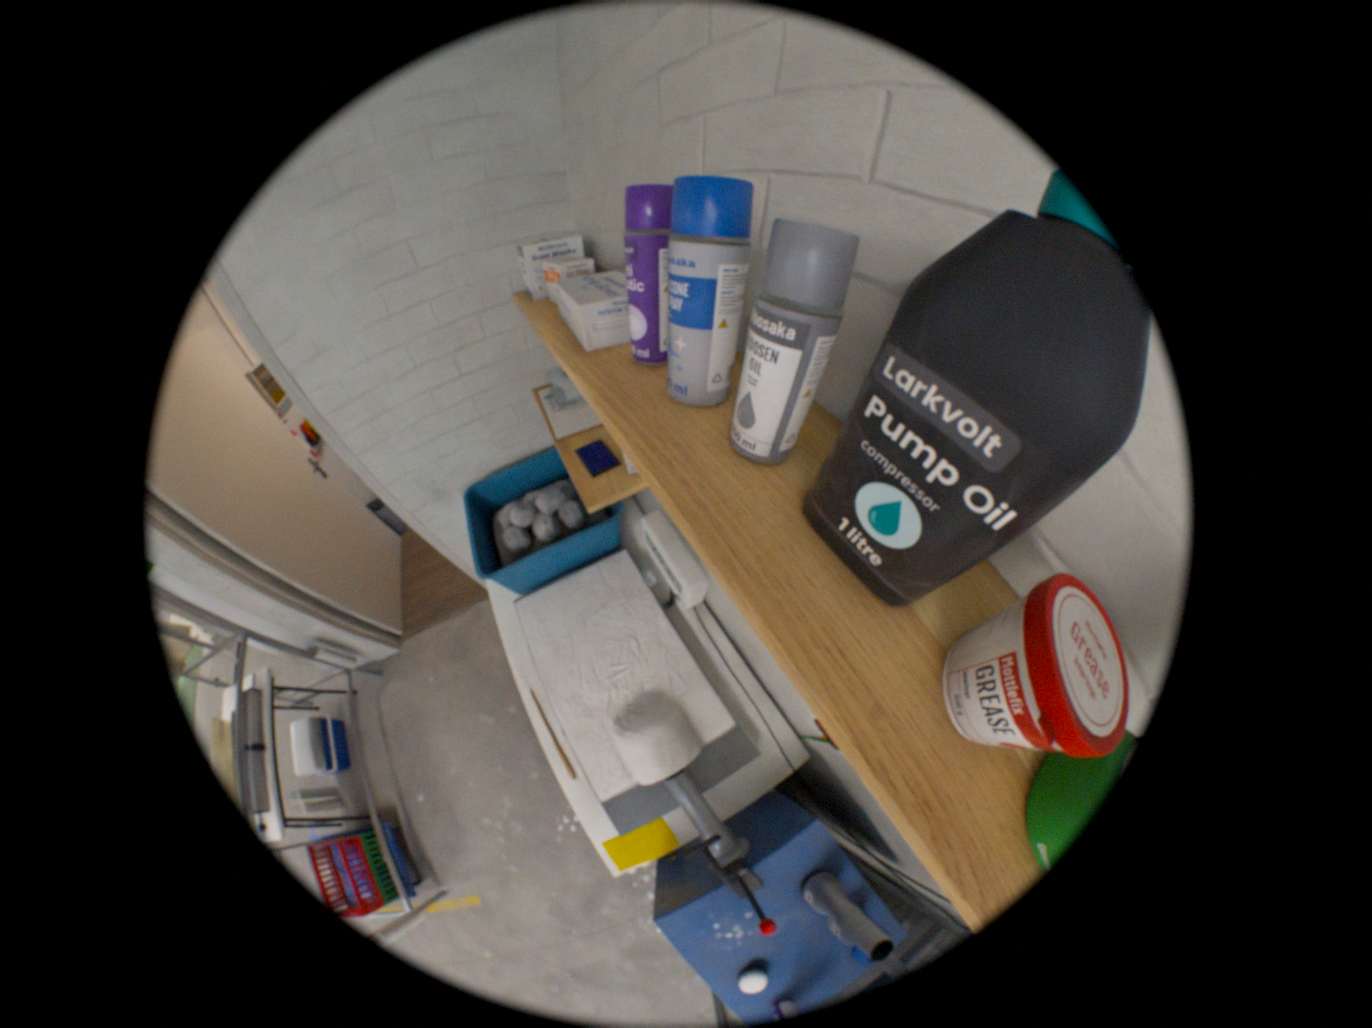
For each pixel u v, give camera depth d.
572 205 0.549
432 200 0.375
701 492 0.223
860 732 0.125
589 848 0.976
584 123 0.319
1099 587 0.095
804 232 0.106
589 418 0.778
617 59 0.167
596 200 0.453
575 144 0.384
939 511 0.110
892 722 0.125
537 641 0.857
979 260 0.054
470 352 0.724
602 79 0.213
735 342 0.243
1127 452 0.065
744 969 0.222
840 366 0.255
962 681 0.116
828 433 0.270
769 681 0.804
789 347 0.157
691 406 0.287
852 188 0.142
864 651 0.152
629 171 0.328
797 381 0.174
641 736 0.644
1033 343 0.051
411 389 0.687
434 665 1.491
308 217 0.221
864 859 0.638
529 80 0.244
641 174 0.314
